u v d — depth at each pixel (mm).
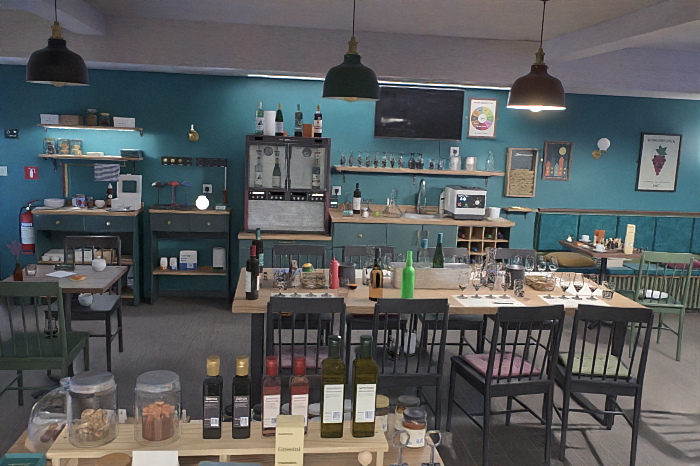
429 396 4189
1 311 5644
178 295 6345
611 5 3991
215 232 6286
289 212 6039
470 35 5396
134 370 4423
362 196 6408
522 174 6498
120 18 5160
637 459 3467
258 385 3558
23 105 5889
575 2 3948
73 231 6118
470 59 5550
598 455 3493
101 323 5424
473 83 5785
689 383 4610
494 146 6483
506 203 6600
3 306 5796
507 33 5215
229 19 5096
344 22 5014
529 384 3308
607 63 5701
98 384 1548
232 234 6318
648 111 6614
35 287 3261
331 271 3821
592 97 6518
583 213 6685
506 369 3403
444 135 6329
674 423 3935
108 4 4664
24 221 5903
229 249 6160
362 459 1515
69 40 5142
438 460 1786
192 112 6077
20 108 5890
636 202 6768
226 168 6203
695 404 4239
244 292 3679
